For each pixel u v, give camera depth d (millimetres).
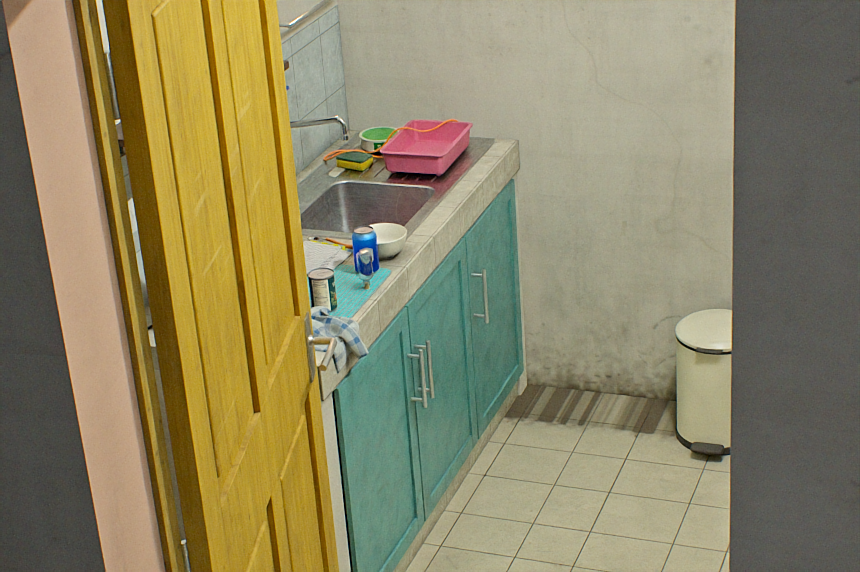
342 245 4545
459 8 5151
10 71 2247
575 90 5128
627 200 5224
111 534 2596
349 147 5296
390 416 4423
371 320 4223
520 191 5346
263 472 3230
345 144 5319
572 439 5293
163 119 2588
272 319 3352
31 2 2265
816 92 1858
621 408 5451
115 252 2525
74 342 2445
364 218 5056
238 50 3101
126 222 2553
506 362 5362
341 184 5031
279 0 4906
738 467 2101
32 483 2567
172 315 2634
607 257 5335
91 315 2483
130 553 2658
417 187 4951
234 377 3037
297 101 5067
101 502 2559
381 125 5427
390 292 4329
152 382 2674
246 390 3126
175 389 2693
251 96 3199
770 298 1986
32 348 2448
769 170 1917
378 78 5358
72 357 2444
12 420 2525
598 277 5377
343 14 5305
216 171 2929
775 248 1956
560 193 5298
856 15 1806
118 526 2614
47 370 2456
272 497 3305
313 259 4473
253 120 3212
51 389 2469
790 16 1832
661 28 4944
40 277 2384
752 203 1942
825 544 2103
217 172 2936
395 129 5307
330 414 4060
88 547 2583
